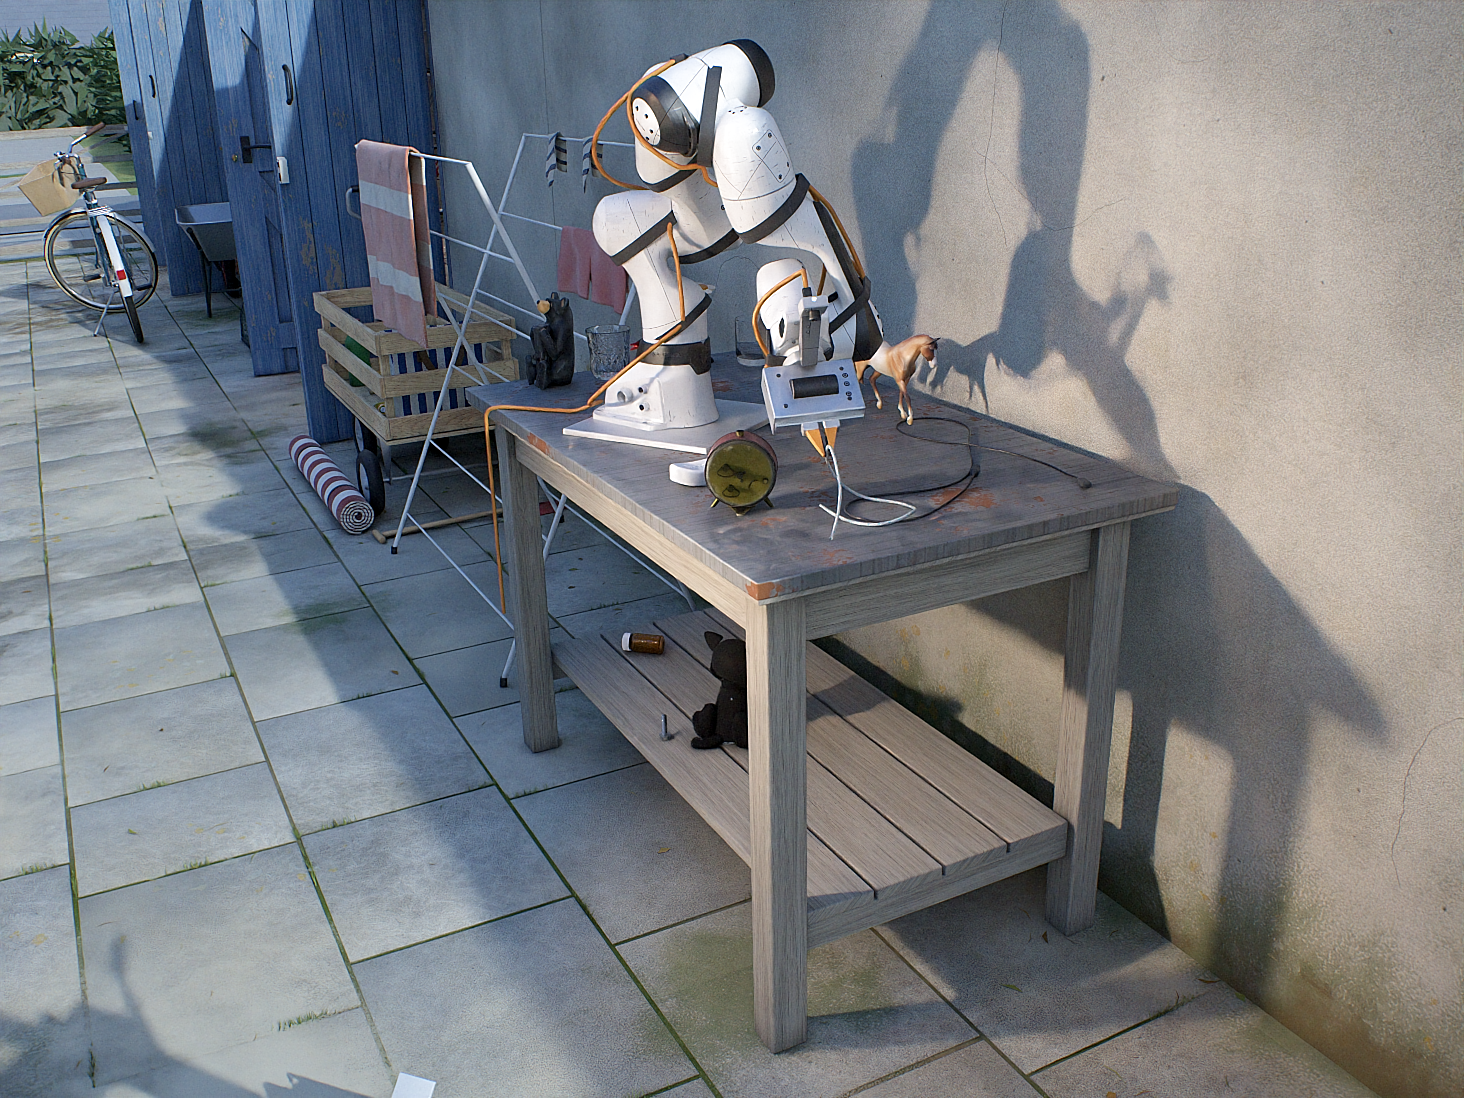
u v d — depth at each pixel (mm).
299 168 4772
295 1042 1976
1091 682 2006
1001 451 2087
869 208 2535
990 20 2123
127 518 4345
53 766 2787
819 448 1814
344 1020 2022
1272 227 1712
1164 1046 1922
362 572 3824
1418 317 1547
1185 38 1777
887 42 2382
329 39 4711
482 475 4689
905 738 2369
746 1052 1940
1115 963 2104
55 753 2841
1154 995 2029
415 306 3248
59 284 8014
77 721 2981
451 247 5129
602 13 3466
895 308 2521
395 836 2510
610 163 3602
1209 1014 1983
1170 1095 1829
